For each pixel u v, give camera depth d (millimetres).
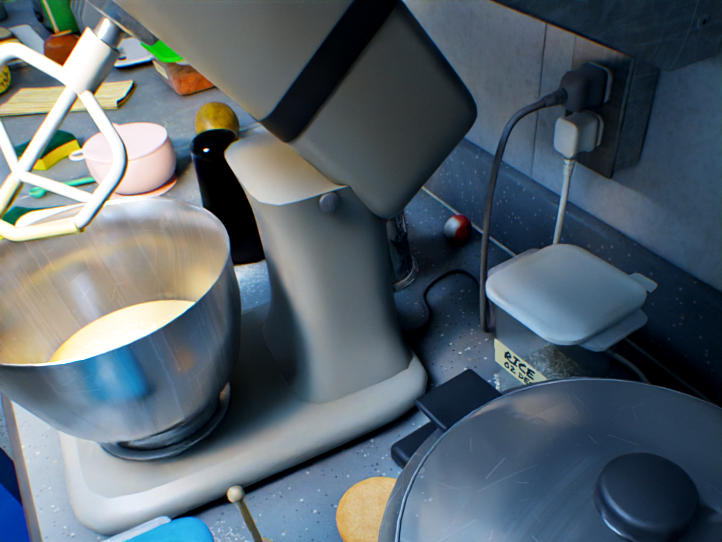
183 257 584
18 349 533
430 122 459
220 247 538
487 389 393
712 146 514
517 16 642
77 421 461
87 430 476
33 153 408
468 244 812
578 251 554
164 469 545
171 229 566
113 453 557
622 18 402
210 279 582
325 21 380
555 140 569
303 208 460
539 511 308
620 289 515
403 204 499
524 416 364
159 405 471
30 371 415
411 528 325
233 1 351
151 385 449
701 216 552
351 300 544
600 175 636
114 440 494
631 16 405
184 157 1041
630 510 269
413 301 740
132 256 587
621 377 633
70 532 551
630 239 625
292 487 568
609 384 385
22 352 537
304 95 403
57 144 1053
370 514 520
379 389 594
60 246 554
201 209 531
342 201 472
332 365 576
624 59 504
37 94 1256
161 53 1183
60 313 573
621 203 627
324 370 576
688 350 600
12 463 1365
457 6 717
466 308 724
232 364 528
